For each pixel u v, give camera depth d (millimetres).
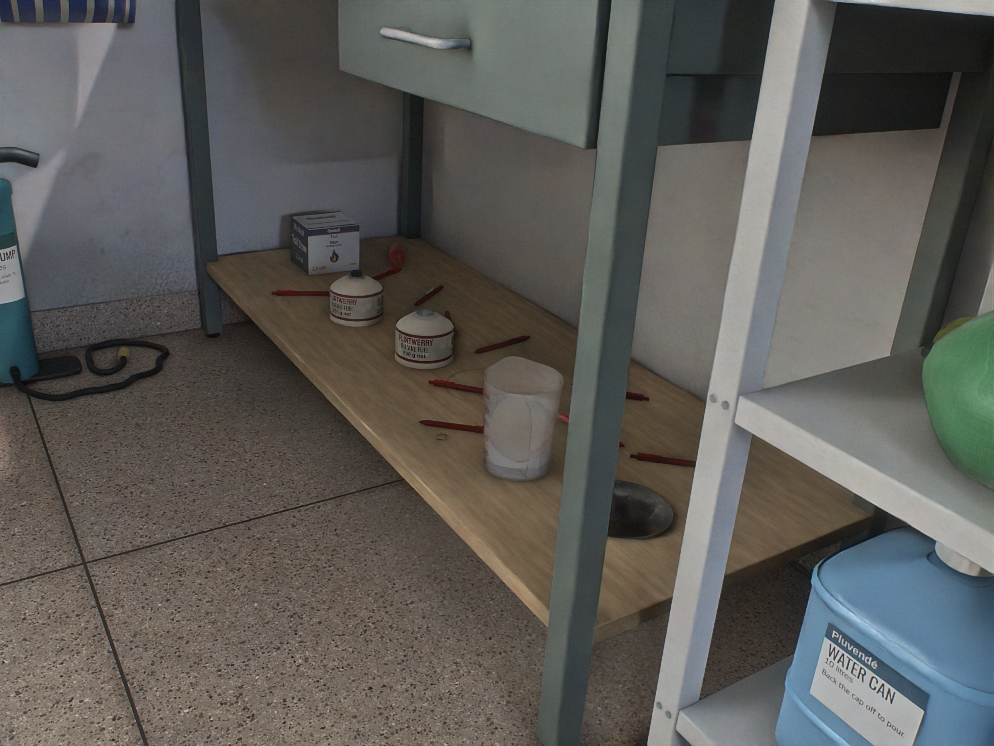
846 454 765
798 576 1467
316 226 2059
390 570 1420
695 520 940
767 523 1250
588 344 879
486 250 2192
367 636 1280
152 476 1626
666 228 1642
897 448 779
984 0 599
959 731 775
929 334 1175
